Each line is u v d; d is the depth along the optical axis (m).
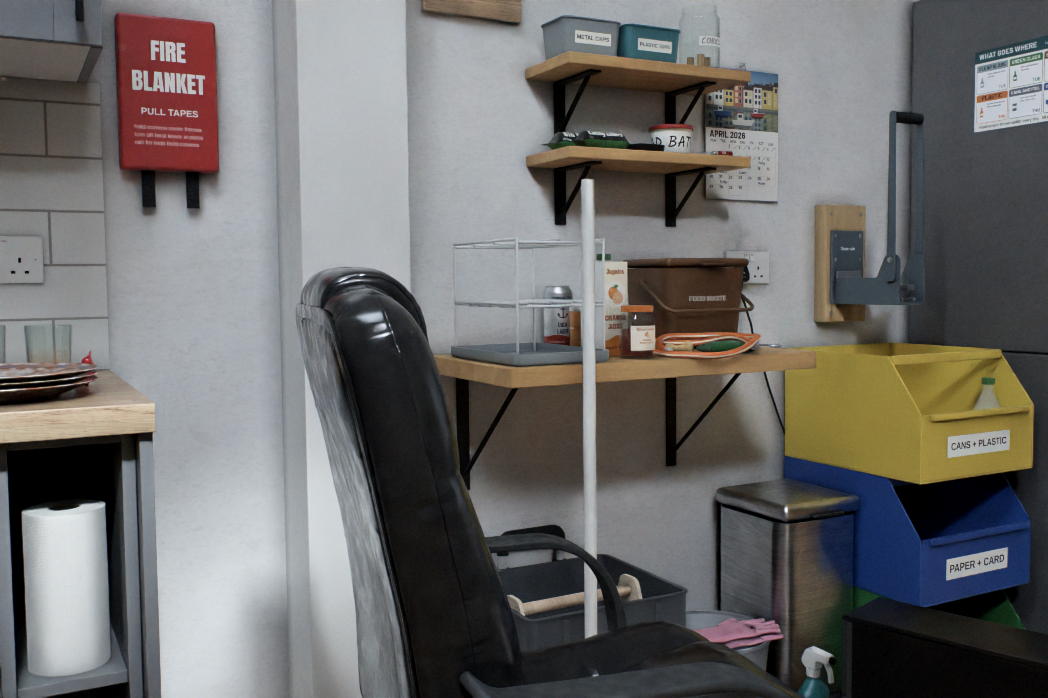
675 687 0.956
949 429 2.341
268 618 2.083
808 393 2.612
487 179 2.271
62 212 1.855
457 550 0.933
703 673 0.986
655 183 2.488
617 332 2.111
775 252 2.681
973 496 2.639
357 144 1.939
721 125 2.563
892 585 2.388
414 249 2.196
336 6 1.907
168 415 1.970
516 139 2.301
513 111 2.294
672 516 2.561
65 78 1.826
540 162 2.253
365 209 1.953
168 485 1.976
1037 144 2.512
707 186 2.551
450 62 2.215
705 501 2.609
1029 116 2.527
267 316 2.052
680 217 2.529
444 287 2.234
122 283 1.919
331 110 1.912
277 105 2.016
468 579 0.938
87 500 1.499
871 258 2.849
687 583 2.594
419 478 0.915
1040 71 2.497
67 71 1.767
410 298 1.035
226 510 2.032
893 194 2.524
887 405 2.380
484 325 2.285
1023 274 2.560
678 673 0.986
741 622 2.348
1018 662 1.776
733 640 2.263
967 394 2.644
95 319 1.891
